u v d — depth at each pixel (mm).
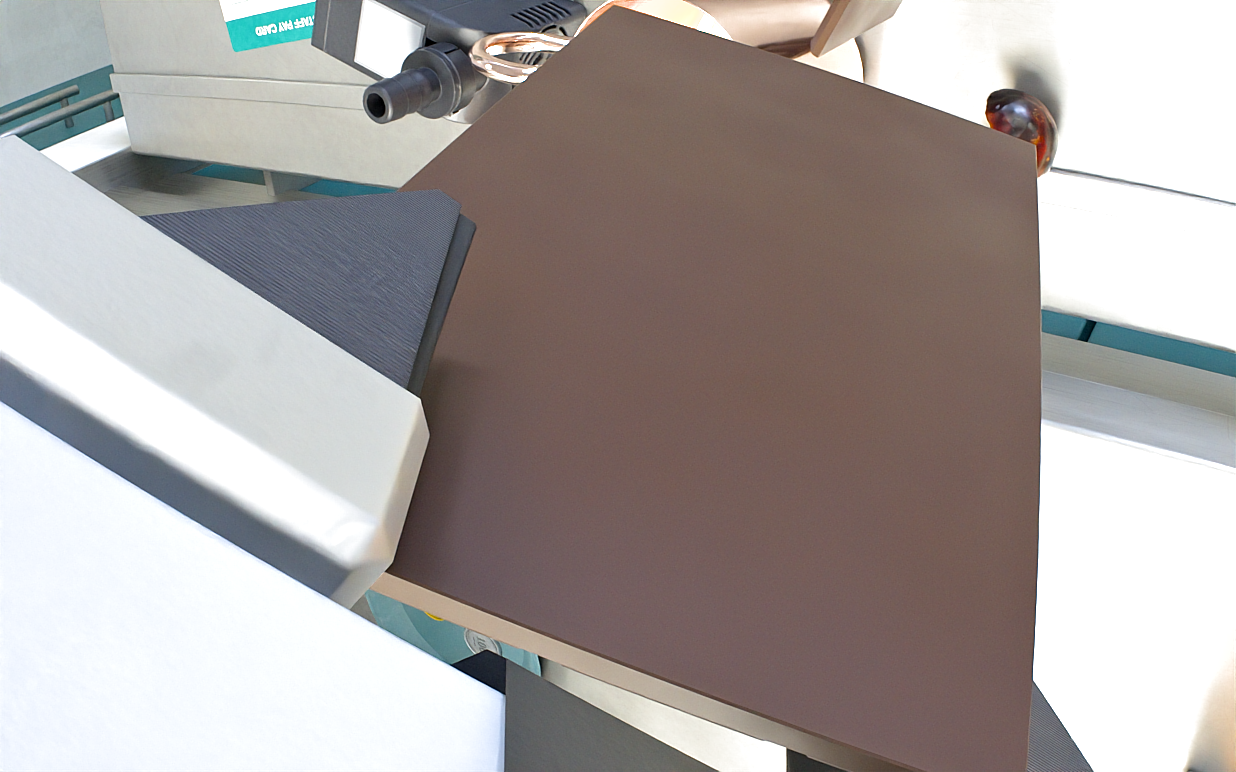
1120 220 385
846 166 139
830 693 75
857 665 77
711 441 93
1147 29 344
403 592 76
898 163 143
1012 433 102
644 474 88
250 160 641
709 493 88
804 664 76
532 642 75
